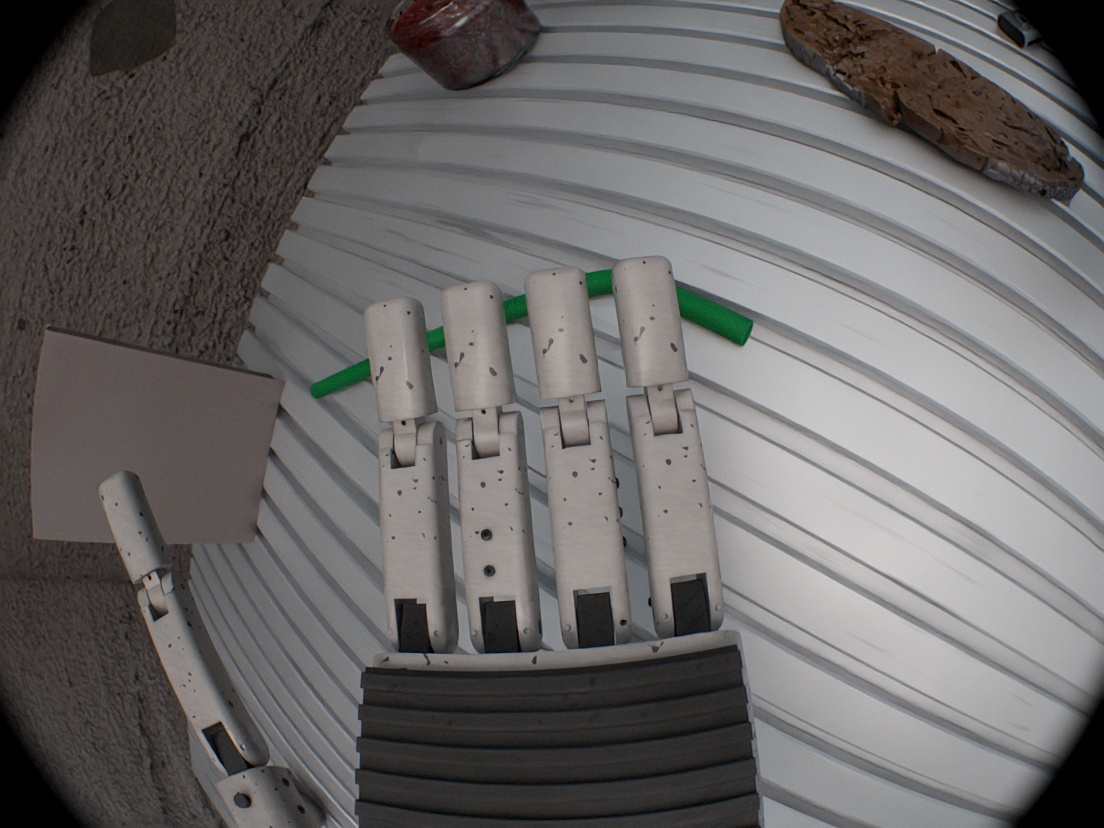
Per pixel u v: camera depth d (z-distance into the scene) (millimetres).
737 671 70
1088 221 79
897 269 136
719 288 170
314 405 278
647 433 100
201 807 526
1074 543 83
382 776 63
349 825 236
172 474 234
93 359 170
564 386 103
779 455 153
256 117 559
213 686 77
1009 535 103
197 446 249
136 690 567
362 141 305
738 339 157
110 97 322
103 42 245
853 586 134
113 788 363
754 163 167
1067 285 91
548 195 215
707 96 179
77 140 312
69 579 535
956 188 121
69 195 347
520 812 59
